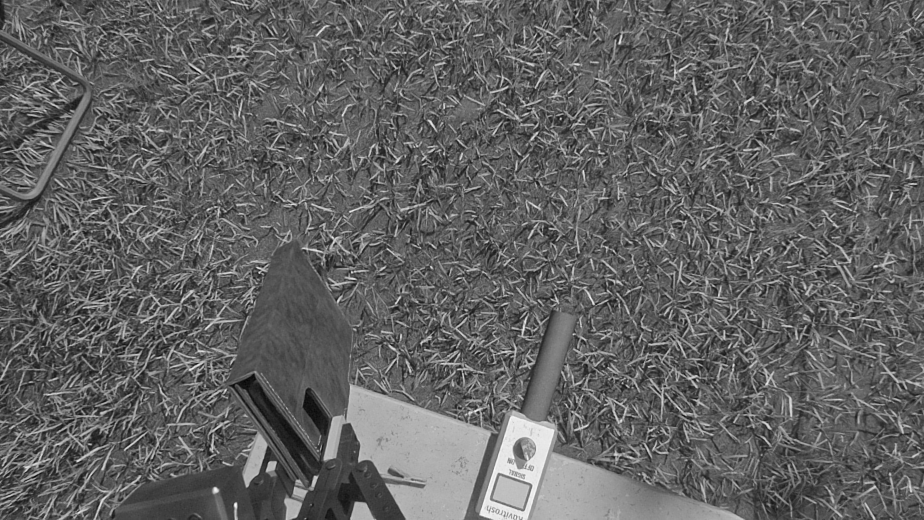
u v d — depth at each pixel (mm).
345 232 1423
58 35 1474
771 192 1438
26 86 1437
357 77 1470
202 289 1405
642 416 1372
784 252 1420
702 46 1482
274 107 1433
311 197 1433
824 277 1413
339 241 1403
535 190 1414
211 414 1370
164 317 1395
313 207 1430
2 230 1411
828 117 1461
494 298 1405
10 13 1487
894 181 1442
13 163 1441
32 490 1349
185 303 1401
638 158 1441
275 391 385
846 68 1434
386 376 1382
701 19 1491
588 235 1419
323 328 497
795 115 1461
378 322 1397
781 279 1412
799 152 1450
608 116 1452
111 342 1390
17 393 1318
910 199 1412
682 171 1443
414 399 1376
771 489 1354
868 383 1383
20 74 1468
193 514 266
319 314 501
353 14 1477
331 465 383
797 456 1343
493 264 1414
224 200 1380
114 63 1473
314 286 517
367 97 1464
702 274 1409
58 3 1491
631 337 1388
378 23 1487
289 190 1435
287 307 452
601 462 1360
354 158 1445
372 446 825
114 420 1343
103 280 1407
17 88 1464
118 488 1330
